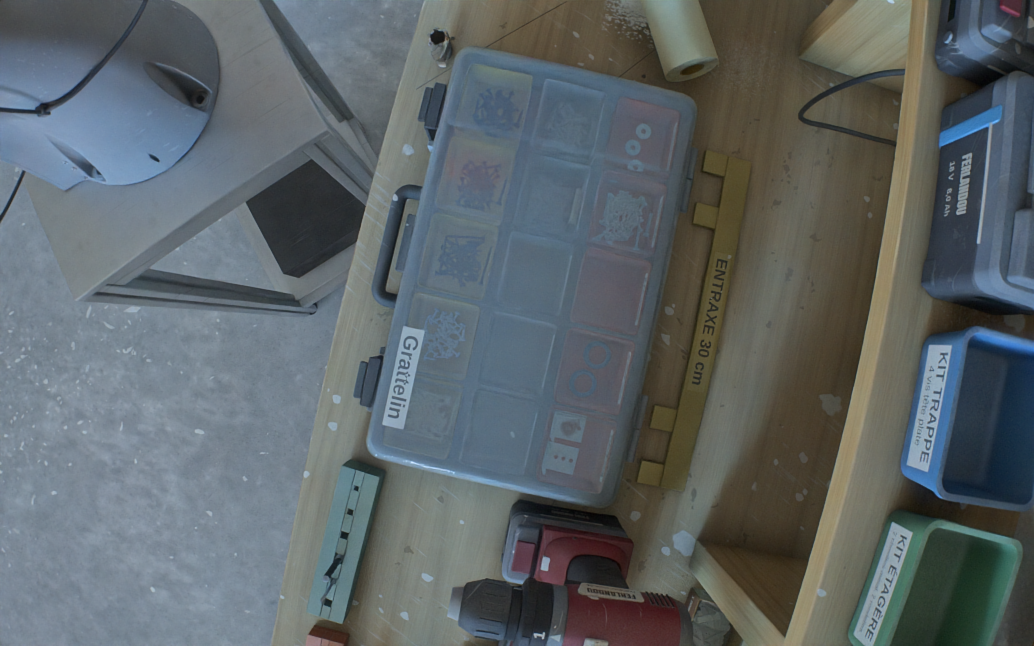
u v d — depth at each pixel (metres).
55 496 1.517
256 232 1.383
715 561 0.592
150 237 0.648
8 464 1.519
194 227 0.680
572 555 0.567
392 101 1.540
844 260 0.669
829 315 0.667
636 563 0.661
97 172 0.639
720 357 0.666
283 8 1.546
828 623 0.383
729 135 0.672
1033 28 0.336
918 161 0.390
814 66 0.674
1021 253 0.306
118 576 1.512
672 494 0.663
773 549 0.662
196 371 1.525
